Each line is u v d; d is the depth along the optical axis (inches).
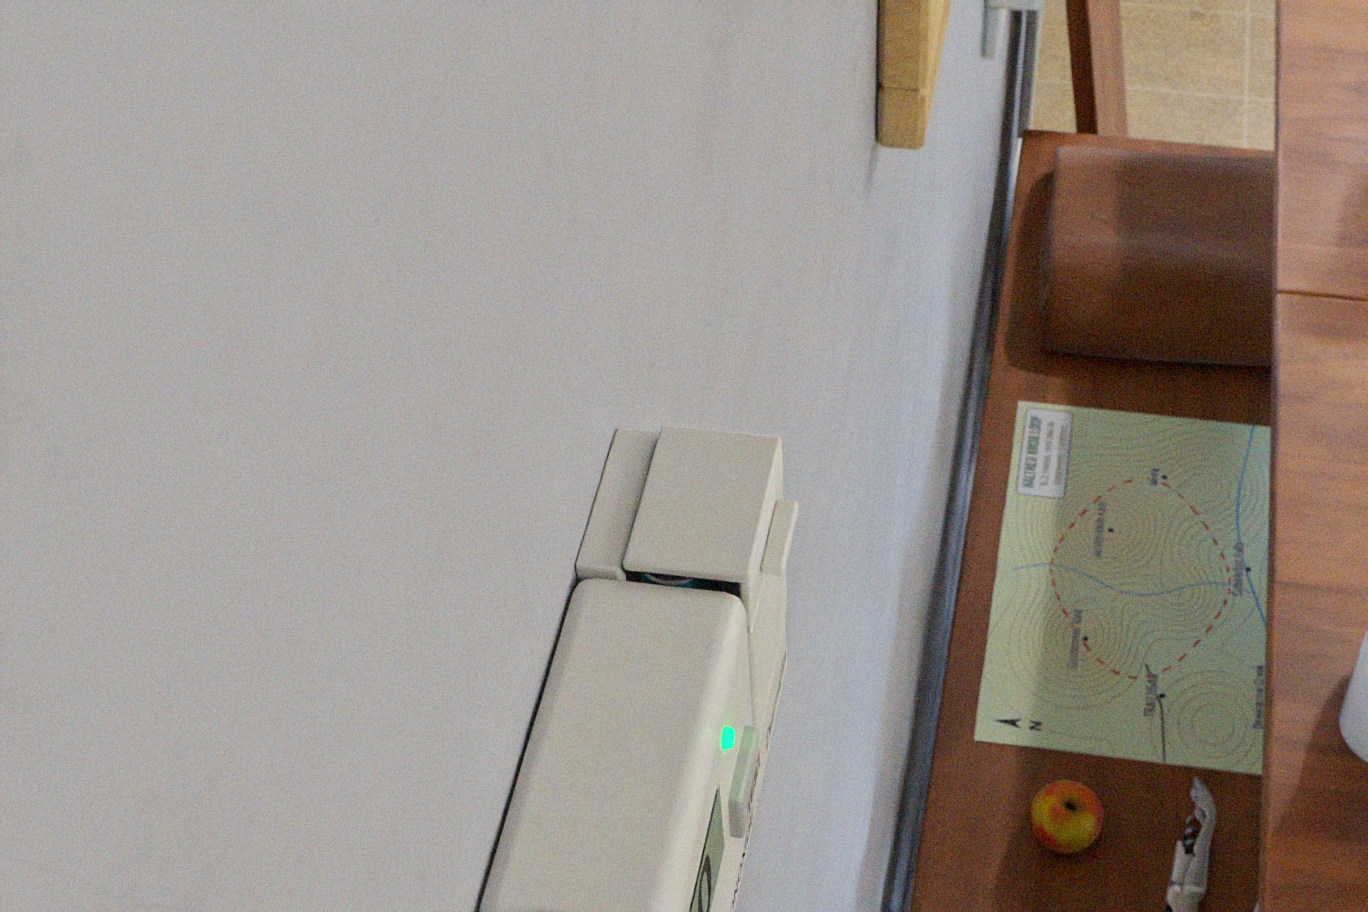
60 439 7.22
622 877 13.92
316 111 9.23
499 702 13.93
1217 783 67.30
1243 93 118.00
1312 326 63.37
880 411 42.08
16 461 6.92
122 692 8.00
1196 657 70.47
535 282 13.48
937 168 50.54
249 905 9.67
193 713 8.73
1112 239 80.15
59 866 7.63
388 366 10.72
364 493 10.60
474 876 13.83
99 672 7.77
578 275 14.65
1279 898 50.92
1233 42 121.12
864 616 44.34
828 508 34.03
